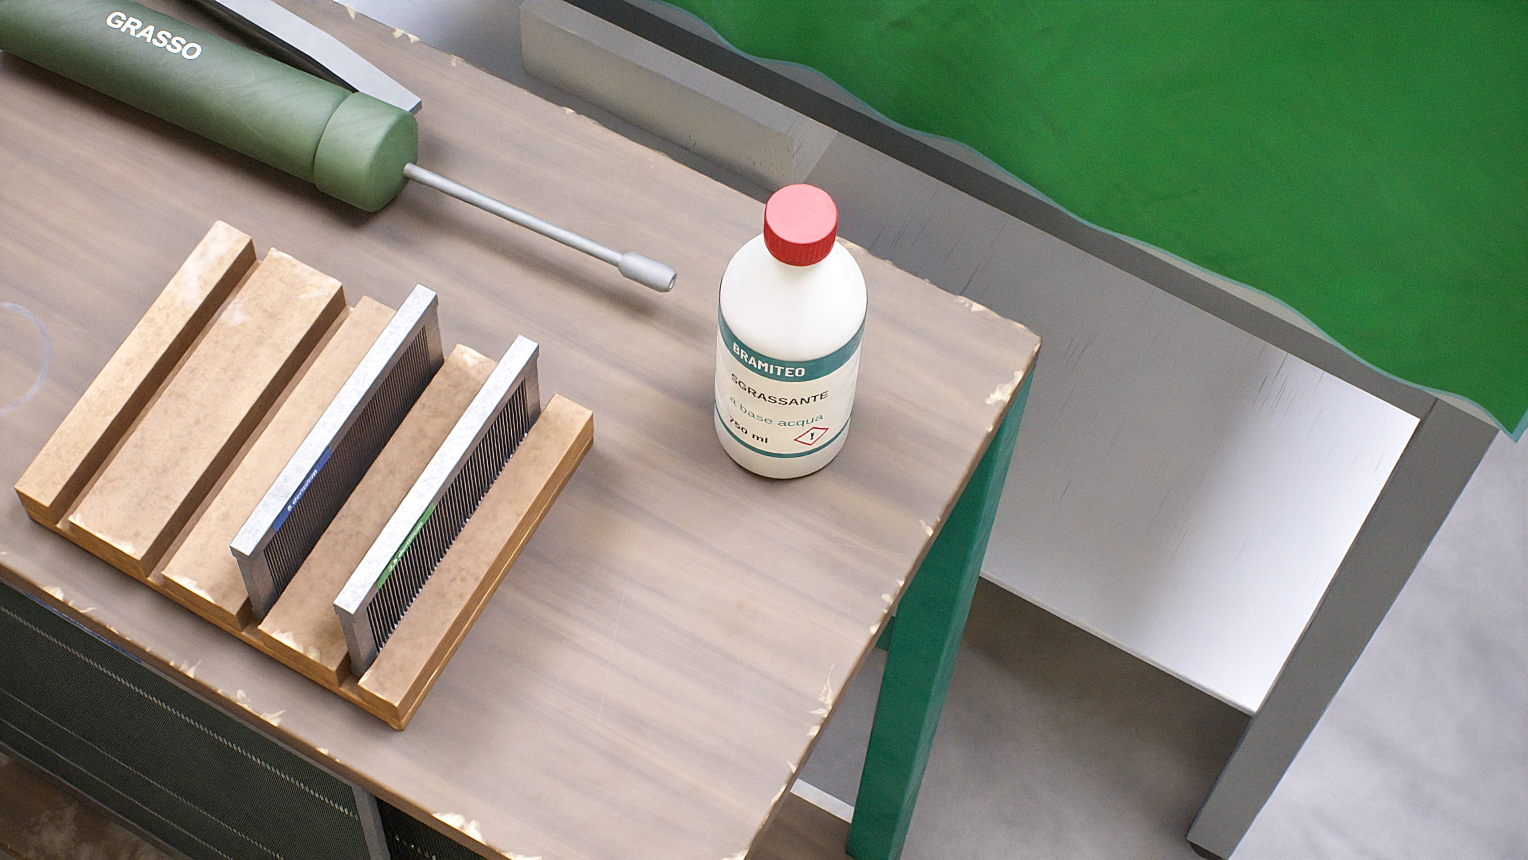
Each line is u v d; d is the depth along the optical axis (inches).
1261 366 88.73
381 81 53.71
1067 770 90.63
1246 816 84.44
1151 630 83.39
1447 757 91.40
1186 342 89.09
